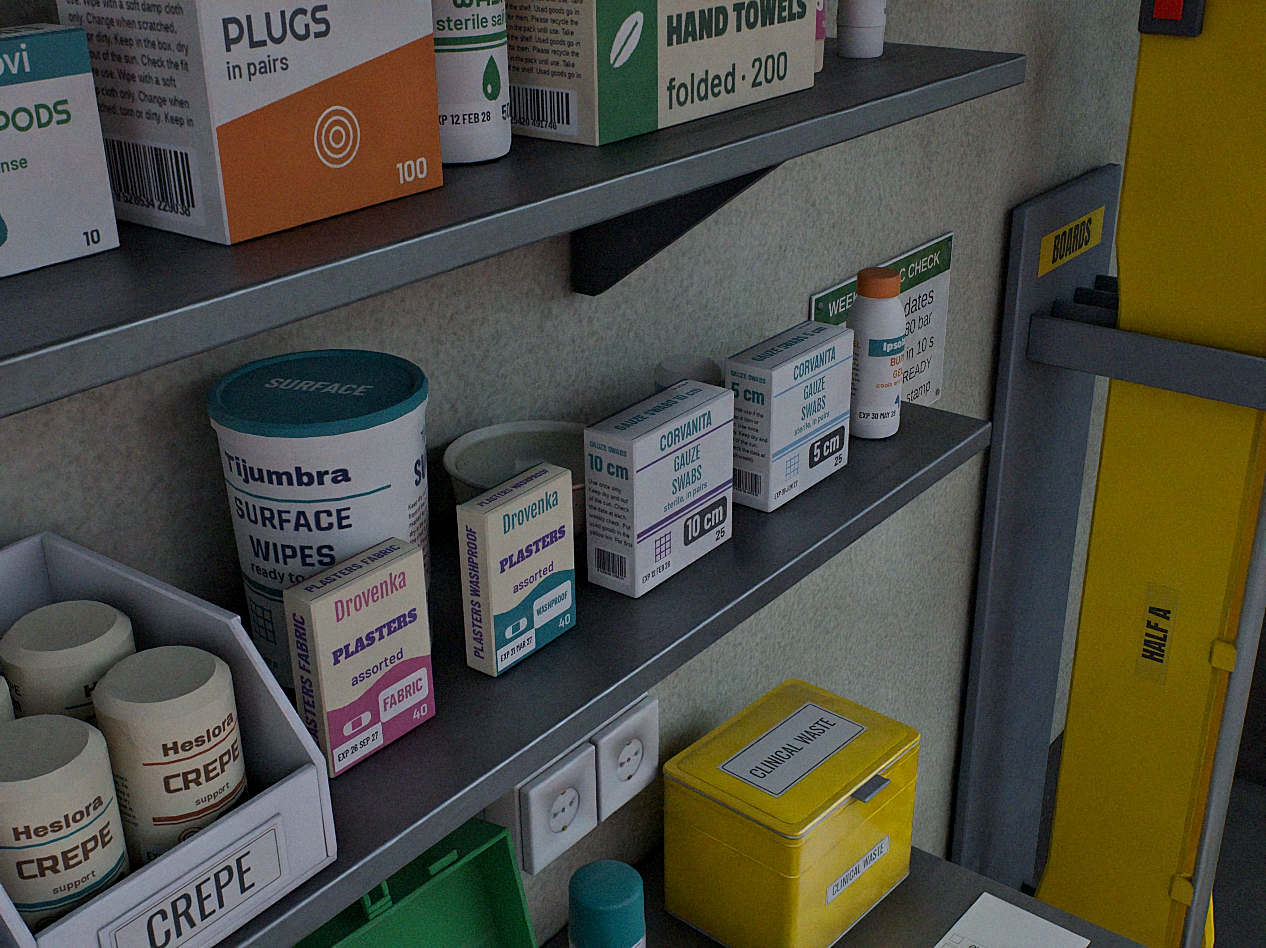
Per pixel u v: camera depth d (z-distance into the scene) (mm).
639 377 1231
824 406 1099
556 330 1128
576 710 841
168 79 618
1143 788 1972
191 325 563
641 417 949
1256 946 2577
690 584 976
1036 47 1703
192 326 563
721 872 1286
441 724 829
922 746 1959
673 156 789
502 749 806
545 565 885
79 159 606
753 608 977
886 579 1733
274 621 841
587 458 942
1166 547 1835
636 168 764
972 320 1748
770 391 1035
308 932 702
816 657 1634
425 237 651
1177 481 1797
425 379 839
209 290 574
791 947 1261
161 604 730
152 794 665
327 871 714
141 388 841
